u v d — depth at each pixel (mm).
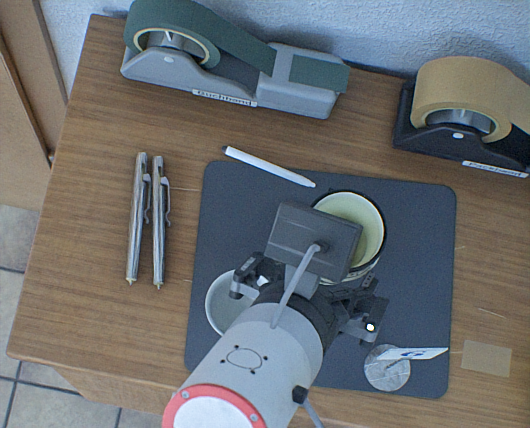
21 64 1213
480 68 915
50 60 1183
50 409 1787
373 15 955
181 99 1028
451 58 924
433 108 933
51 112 1360
